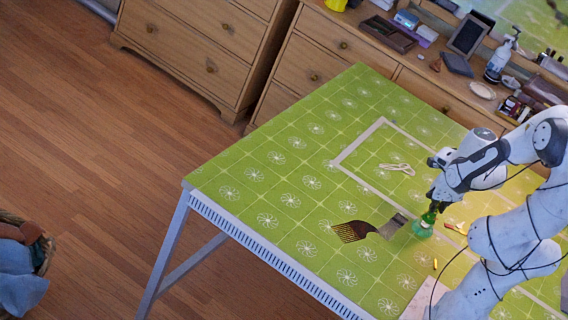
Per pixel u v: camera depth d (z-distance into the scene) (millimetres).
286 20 3756
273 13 3594
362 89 3140
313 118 2832
